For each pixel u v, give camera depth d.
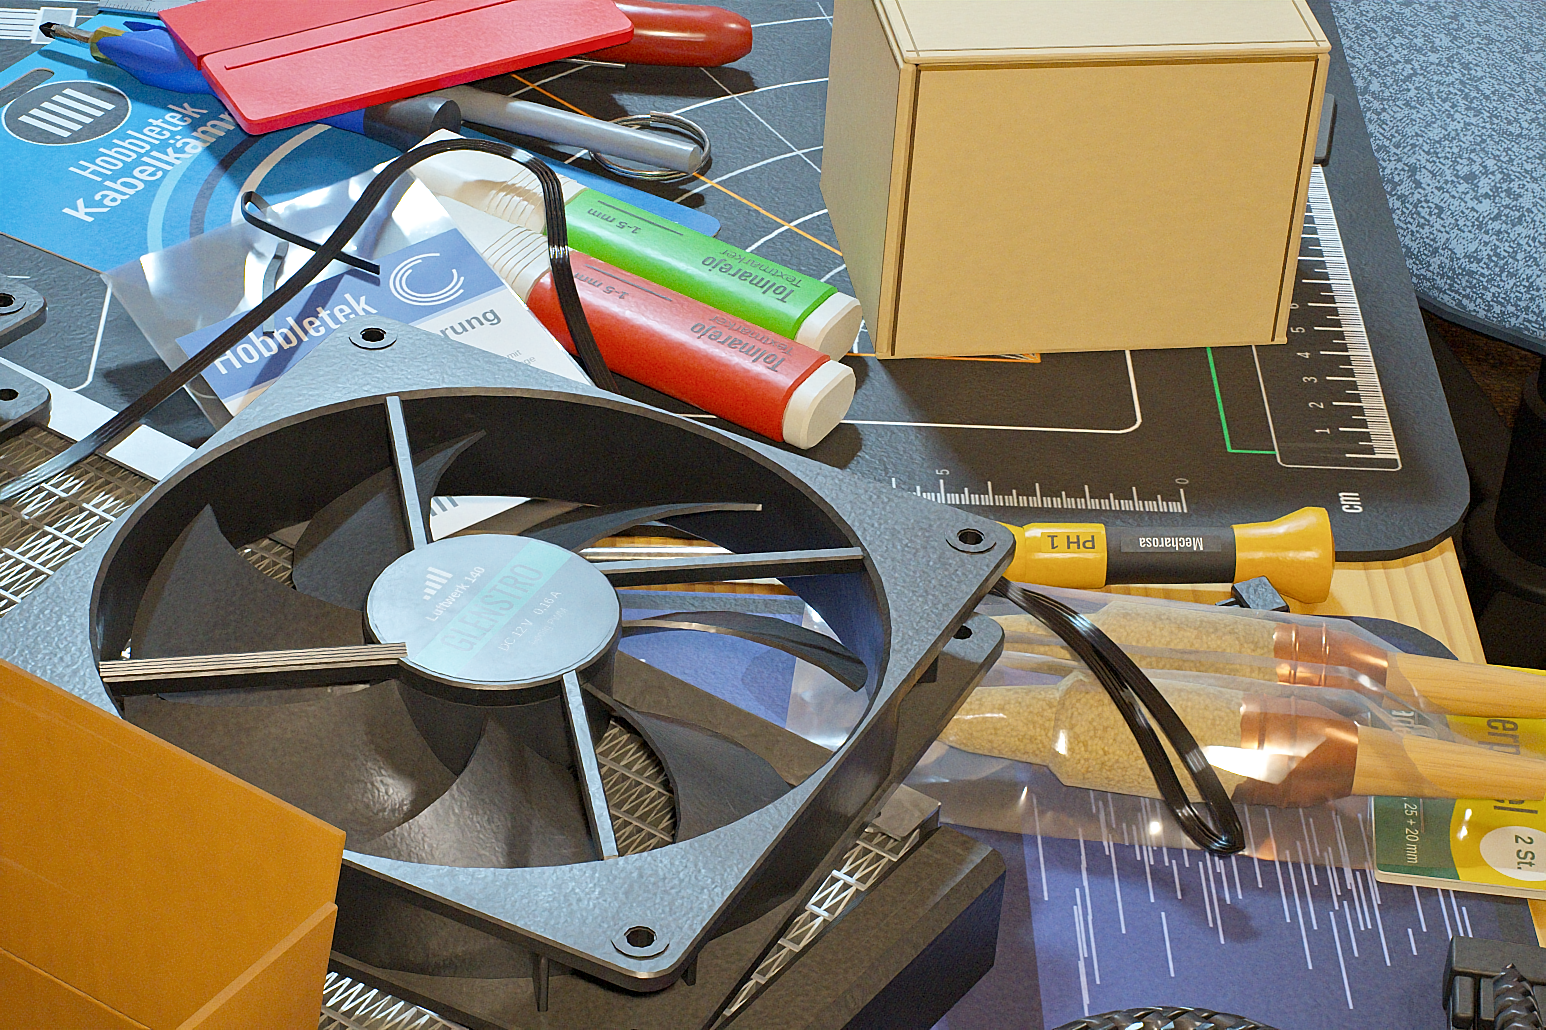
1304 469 0.826
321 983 0.524
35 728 0.555
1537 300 1.496
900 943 0.652
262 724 0.660
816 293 0.842
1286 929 0.705
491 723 0.661
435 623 0.672
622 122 0.925
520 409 0.734
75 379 0.826
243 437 0.715
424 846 0.638
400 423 0.721
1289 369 0.858
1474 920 0.710
